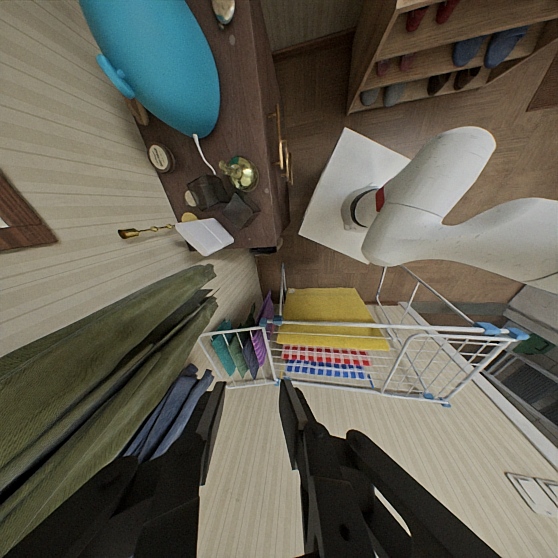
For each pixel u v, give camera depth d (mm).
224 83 347
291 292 1026
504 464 565
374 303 1468
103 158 347
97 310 337
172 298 377
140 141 427
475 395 760
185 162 444
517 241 193
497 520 472
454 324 1500
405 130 862
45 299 268
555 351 1274
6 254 232
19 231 233
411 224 260
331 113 870
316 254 1339
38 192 261
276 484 573
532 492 502
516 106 757
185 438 54
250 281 1278
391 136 883
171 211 527
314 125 908
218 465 630
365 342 615
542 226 180
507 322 1394
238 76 338
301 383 847
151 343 326
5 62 229
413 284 1347
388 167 505
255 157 413
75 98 303
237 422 752
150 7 201
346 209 547
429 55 600
